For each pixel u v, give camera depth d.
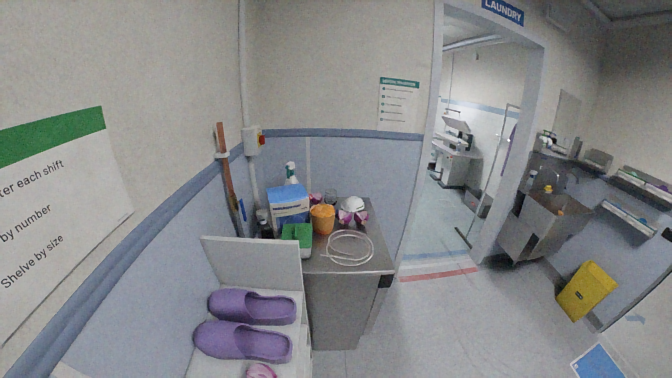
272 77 0.981
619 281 0.623
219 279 0.625
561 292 1.090
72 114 0.144
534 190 1.288
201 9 0.389
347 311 0.830
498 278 1.546
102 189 0.216
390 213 1.412
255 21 0.807
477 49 2.424
